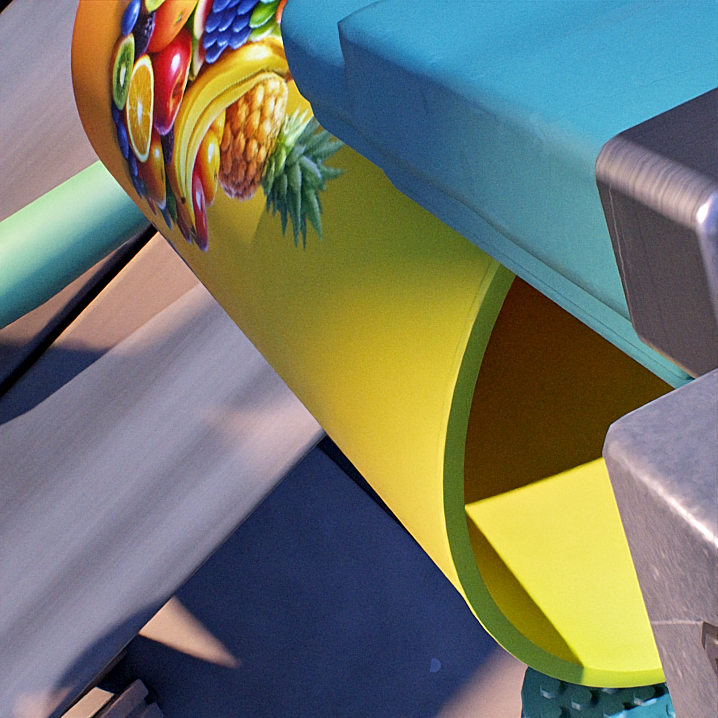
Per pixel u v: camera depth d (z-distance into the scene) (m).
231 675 1.253
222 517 0.435
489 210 0.093
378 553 1.251
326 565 1.252
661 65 0.080
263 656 1.253
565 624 0.160
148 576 0.436
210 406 0.437
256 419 0.436
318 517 1.254
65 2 0.443
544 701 0.171
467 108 0.089
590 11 0.093
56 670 0.436
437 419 0.129
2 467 0.439
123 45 0.204
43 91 0.442
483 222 0.098
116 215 0.392
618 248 0.072
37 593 0.437
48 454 0.438
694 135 0.068
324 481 1.255
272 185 0.159
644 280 0.071
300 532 1.254
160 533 0.436
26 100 0.442
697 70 0.078
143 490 0.437
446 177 0.099
